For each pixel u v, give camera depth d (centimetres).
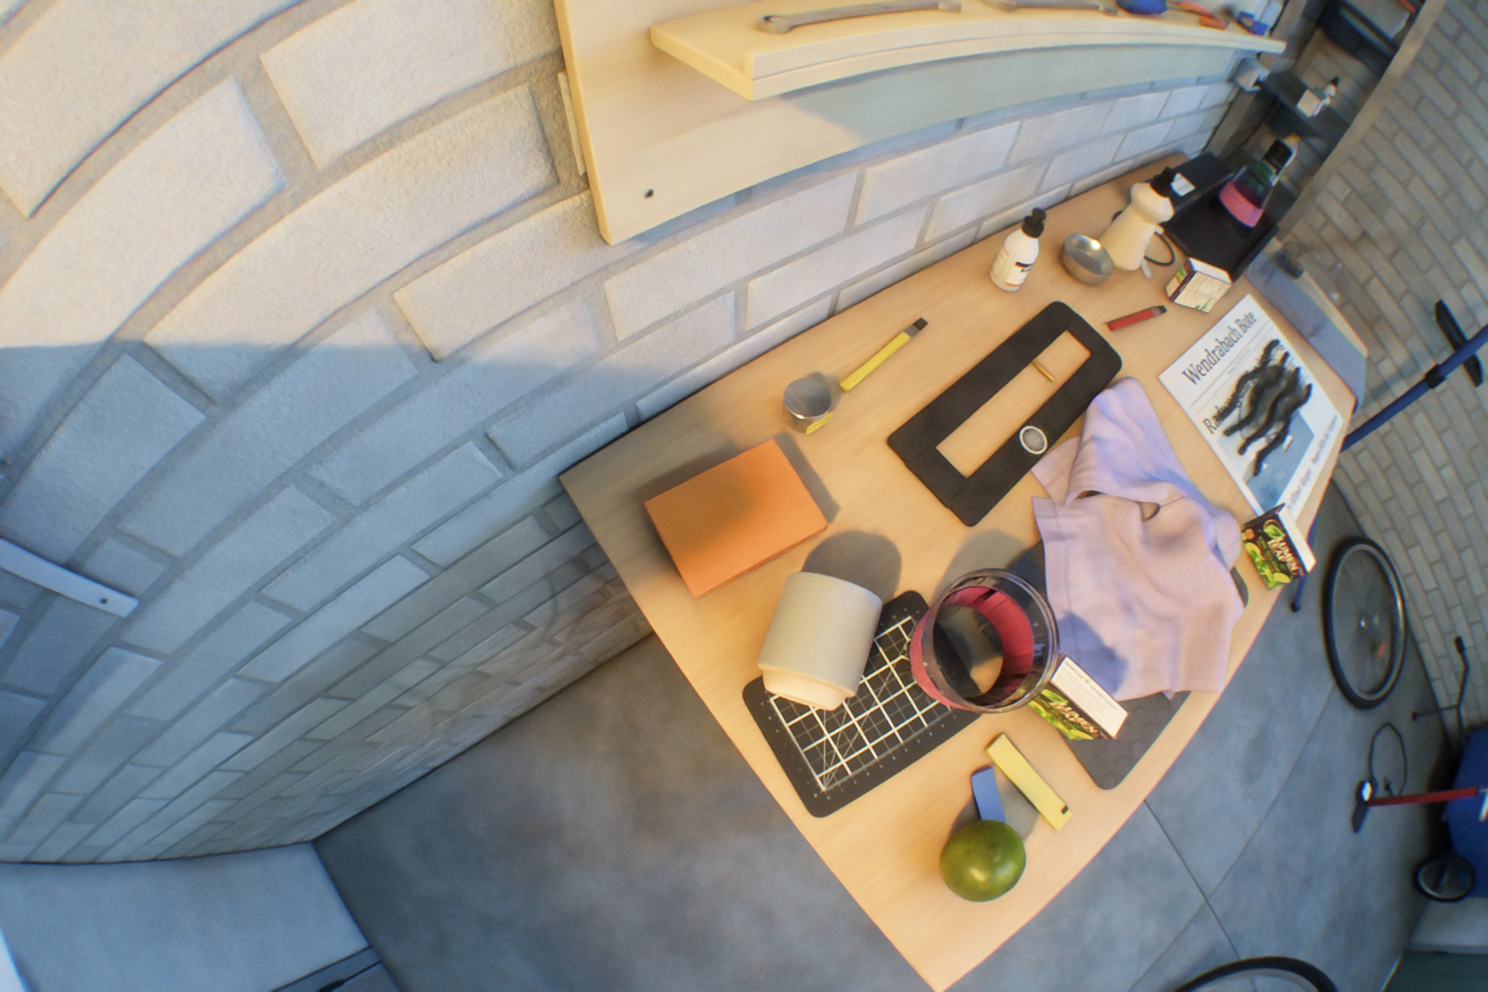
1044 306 63.7
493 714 112.1
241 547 32.9
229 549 32.0
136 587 26.5
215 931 58.9
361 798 103.7
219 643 37.7
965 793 43.3
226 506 29.3
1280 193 114.2
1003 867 34.4
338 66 15.8
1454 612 101.7
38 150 7.2
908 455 54.5
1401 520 124.0
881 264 60.2
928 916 39.1
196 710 40.9
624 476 54.1
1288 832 105.7
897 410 57.2
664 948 105.9
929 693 41.0
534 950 103.9
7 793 20.0
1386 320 104.9
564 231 32.4
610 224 32.0
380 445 36.4
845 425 56.5
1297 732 118.7
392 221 24.3
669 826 117.9
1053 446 56.1
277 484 32.0
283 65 14.0
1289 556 45.2
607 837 116.4
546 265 33.7
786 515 49.6
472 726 110.4
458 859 111.8
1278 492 54.3
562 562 71.8
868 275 60.6
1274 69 79.2
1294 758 115.4
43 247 10.1
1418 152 62.1
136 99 9.8
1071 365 60.3
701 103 27.9
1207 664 42.9
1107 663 46.3
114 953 32.1
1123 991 93.7
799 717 45.9
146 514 24.0
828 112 33.5
